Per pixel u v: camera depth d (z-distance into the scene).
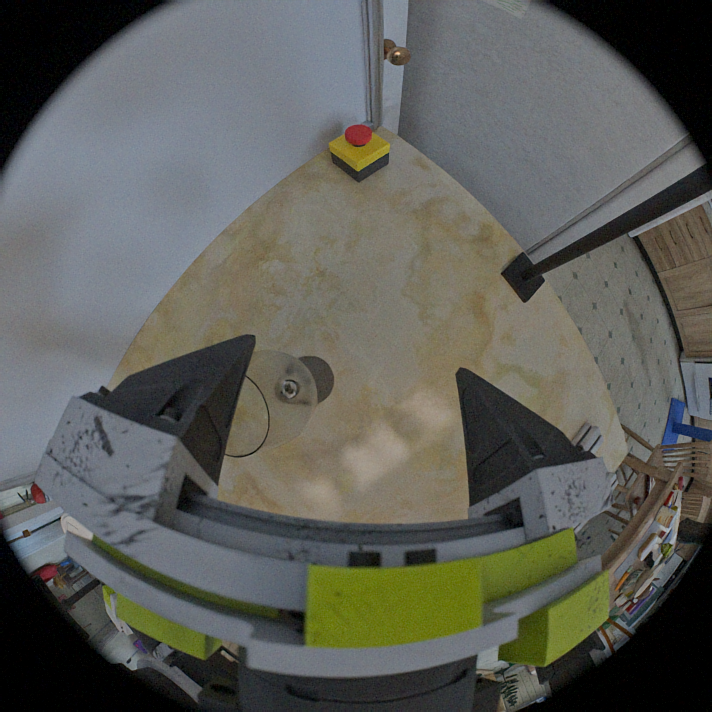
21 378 0.155
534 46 0.137
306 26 0.124
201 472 0.061
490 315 0.365
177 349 0.392
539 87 0.228
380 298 0.374
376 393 0.373
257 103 0.213
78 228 0.155
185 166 0.227
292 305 0.381
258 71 0.165
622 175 0.232
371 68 0.230
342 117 0.326
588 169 0.304
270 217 0.386
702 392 0.729
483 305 0.365
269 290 0.383
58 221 0.121
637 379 1.101
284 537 0.051
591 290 1.140
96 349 0.315
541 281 0.348
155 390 0.061
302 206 0.383
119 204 0.189
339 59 0.201
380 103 0.313
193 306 0.391
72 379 0.287
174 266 0.363
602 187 0.304
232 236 0.389
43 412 0.232
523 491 0.060
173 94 0.125
